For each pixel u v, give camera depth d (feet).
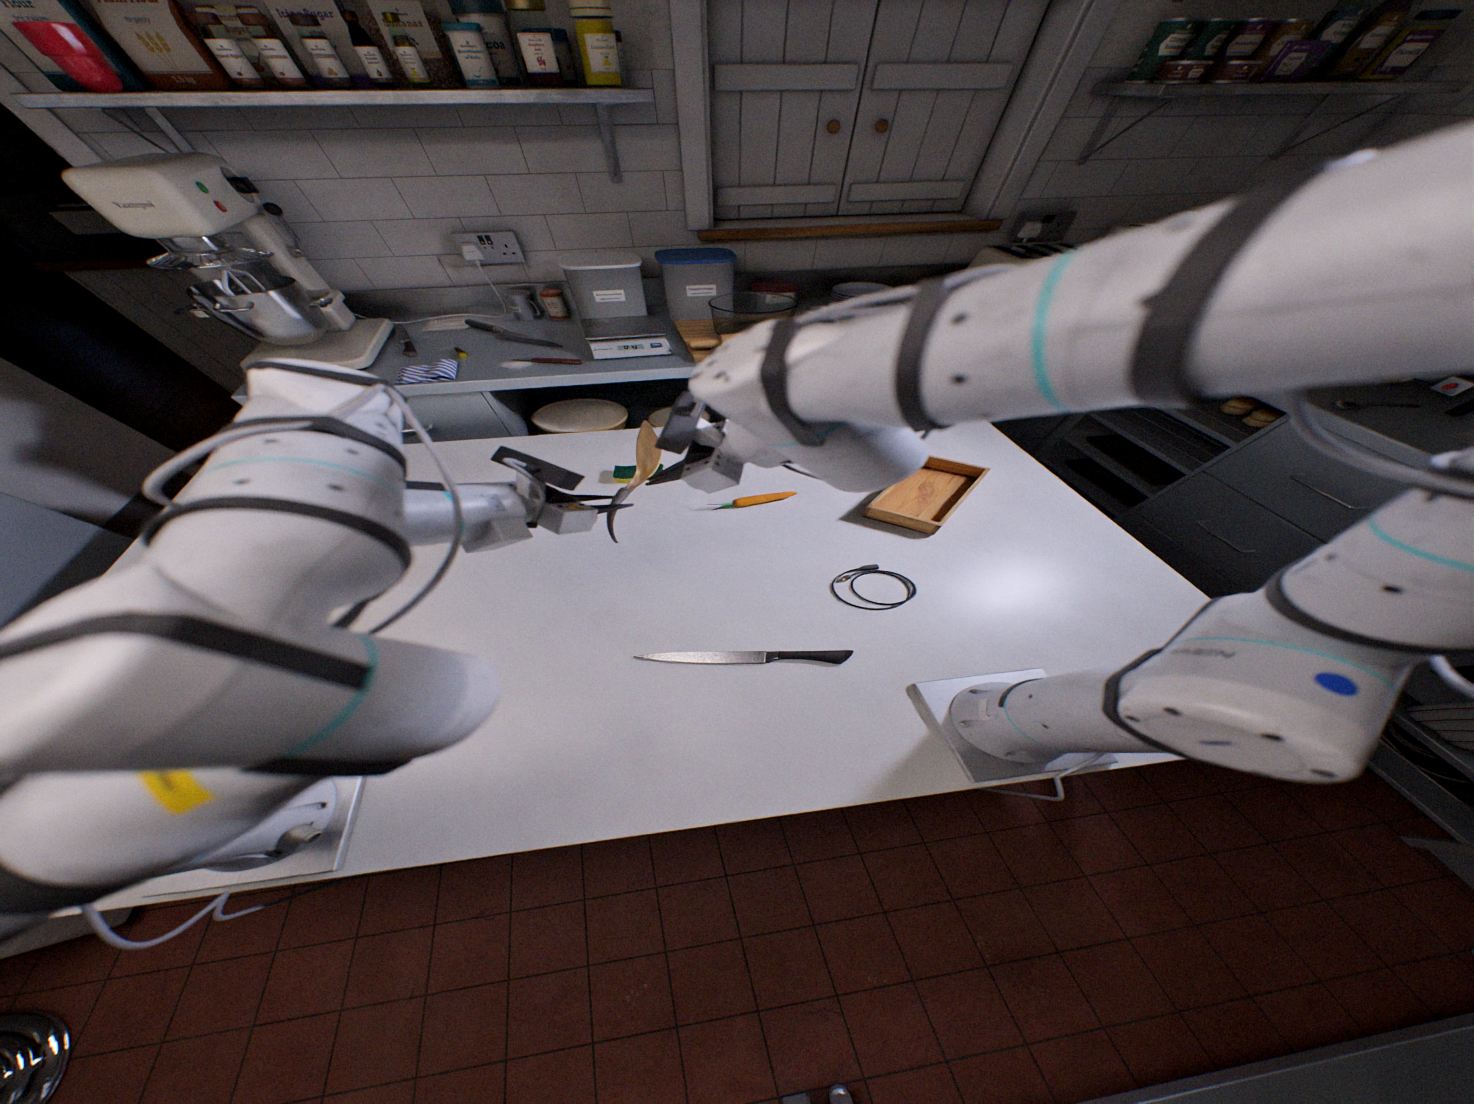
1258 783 3.934
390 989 3.066
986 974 3.104
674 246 4.334
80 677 0.490
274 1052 2.869
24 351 10.391
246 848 1.681
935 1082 2.771
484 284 4.429
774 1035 2.910
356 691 0.710
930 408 0.873
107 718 0.498
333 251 3.995
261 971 3.131
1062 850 3.599
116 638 0.524
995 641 2.567
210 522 0.758
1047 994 3.035
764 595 2.803
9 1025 2.914
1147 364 0.611
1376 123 4.147
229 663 0.587
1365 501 3.256
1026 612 2.705
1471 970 3.107
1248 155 4.256
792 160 4.089
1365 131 4.197
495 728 2.235
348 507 0.900
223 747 0.598
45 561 3.280
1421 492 0.788
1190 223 0.554
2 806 0.673
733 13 3.227
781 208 4.443
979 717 2.065
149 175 2.548
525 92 2.782
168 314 6.726
